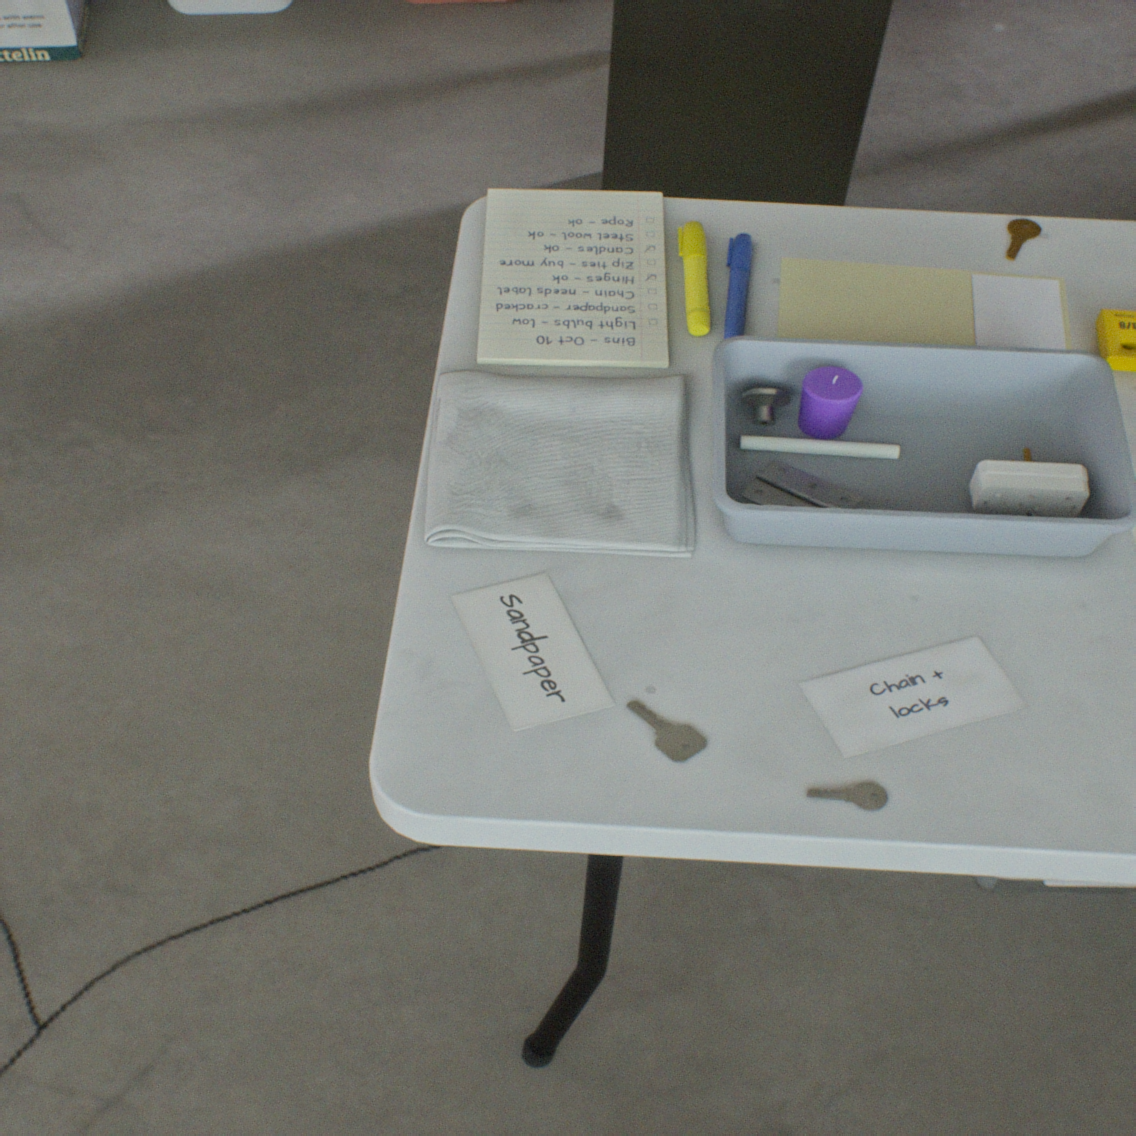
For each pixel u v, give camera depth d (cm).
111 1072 156.0
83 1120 153.1
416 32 261.6
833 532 104.5
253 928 165.5
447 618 102.8
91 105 248.0
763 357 111.8
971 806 95.3
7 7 245.2
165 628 188.2
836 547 107.1
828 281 123.0
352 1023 159.5
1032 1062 158.7
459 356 117.2
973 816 94.9
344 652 186.7
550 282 121.3
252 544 196.2
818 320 120.4
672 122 198.9
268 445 206.1
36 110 247.0
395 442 206.9
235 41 259.0
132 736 179.1
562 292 120.6
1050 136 248.8
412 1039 158.7
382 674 184.9
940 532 103.9
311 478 202.8
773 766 96.7
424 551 106.1
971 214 128.3
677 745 97.2
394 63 256.3
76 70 253.4
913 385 113.5
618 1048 158.6
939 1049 159.3
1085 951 166.0
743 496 109.1
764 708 99.2
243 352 216.2
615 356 116.6
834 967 164.3
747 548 106.9
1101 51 262.8
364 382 213.3
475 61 257.2
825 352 111.3
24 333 217.4
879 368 112.3
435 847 171.6
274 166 240.1
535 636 102.0
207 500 200.2
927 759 97.2
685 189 208.3
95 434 206.5
